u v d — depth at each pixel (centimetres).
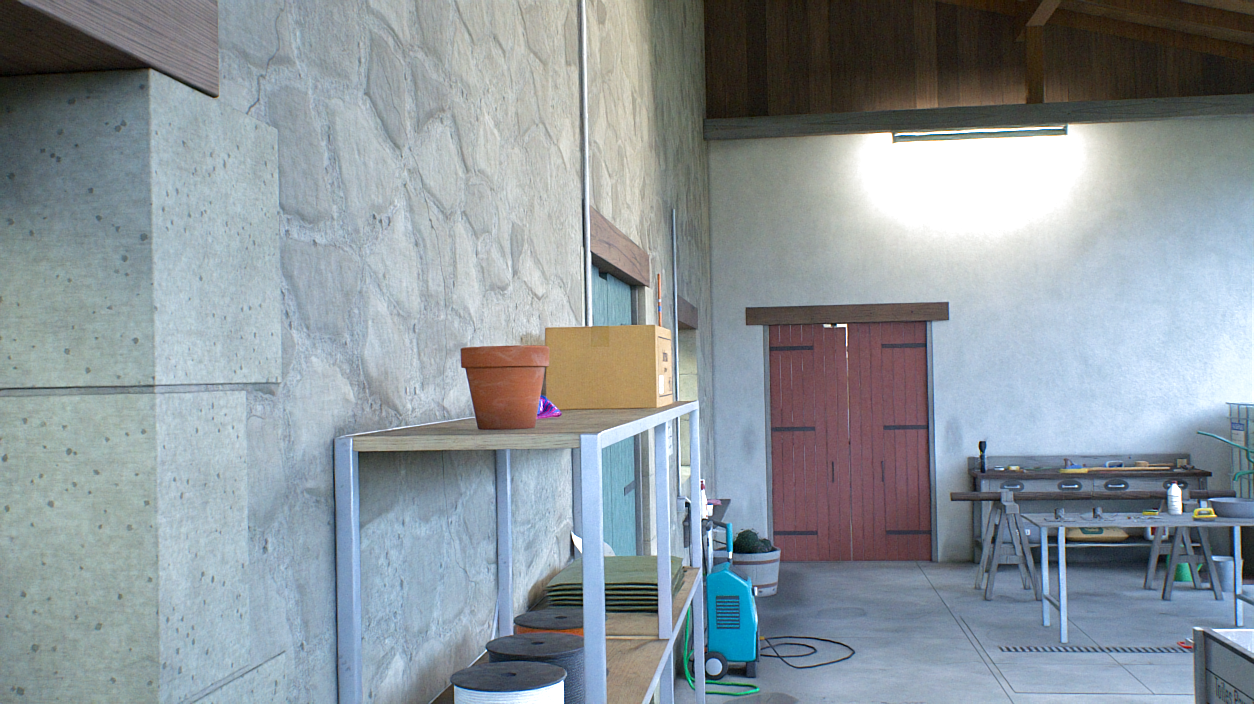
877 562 1182.2
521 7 344.3
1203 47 1145.7
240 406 160.4
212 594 151.4
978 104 1170.9
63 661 139.8
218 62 155.3
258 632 165.0
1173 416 1148.2
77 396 140.0
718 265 1201.7
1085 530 1113.7
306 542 182.1
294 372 179.1
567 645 235.3
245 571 160.8
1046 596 867.4
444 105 262.7
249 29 166.5
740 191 1200.0
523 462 333.2
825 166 1190.3
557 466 382.3
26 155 141.1
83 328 140.0
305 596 181.2
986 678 732.2
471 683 207.6
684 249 898.6
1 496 140.9
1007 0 1167.9
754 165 1198.6
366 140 212.6
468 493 275.1
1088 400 1157.7
